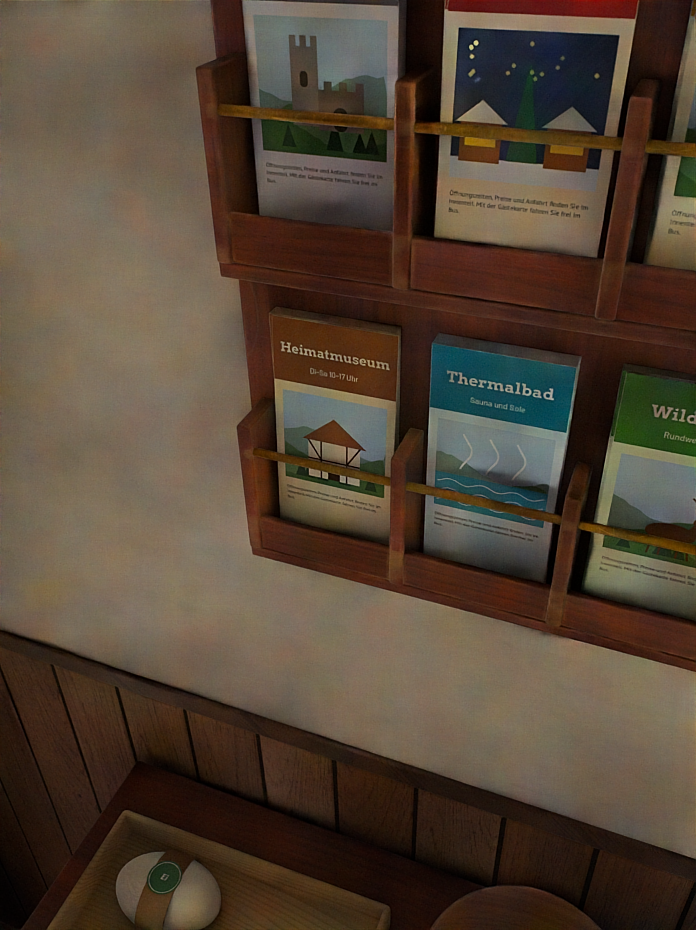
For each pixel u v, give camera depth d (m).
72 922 0.953
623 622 0.637
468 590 0.678
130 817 1.026
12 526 0.967
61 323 0.762
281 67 0.531
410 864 1.007
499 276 0.522
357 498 0.693
